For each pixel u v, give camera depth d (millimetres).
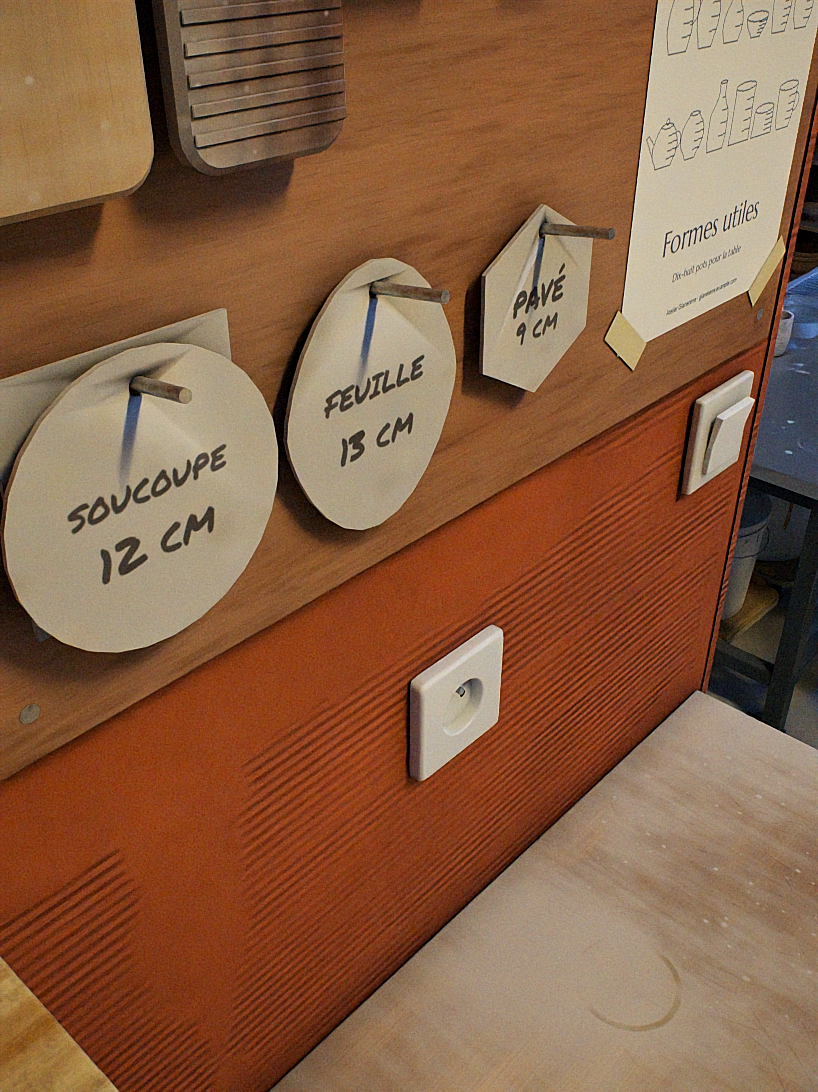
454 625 661
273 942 639
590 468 717
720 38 607
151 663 456
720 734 982
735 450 853
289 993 676
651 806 907
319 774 610
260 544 479
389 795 678
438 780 719
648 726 984
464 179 490
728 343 768
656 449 782
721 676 2456
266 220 413
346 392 468
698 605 965
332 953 698
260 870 601
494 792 791
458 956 782
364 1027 734
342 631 576
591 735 891
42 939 491
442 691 655
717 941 794
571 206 561
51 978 505
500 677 705
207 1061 634
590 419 660
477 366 551
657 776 937
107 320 377
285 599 506
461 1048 722
